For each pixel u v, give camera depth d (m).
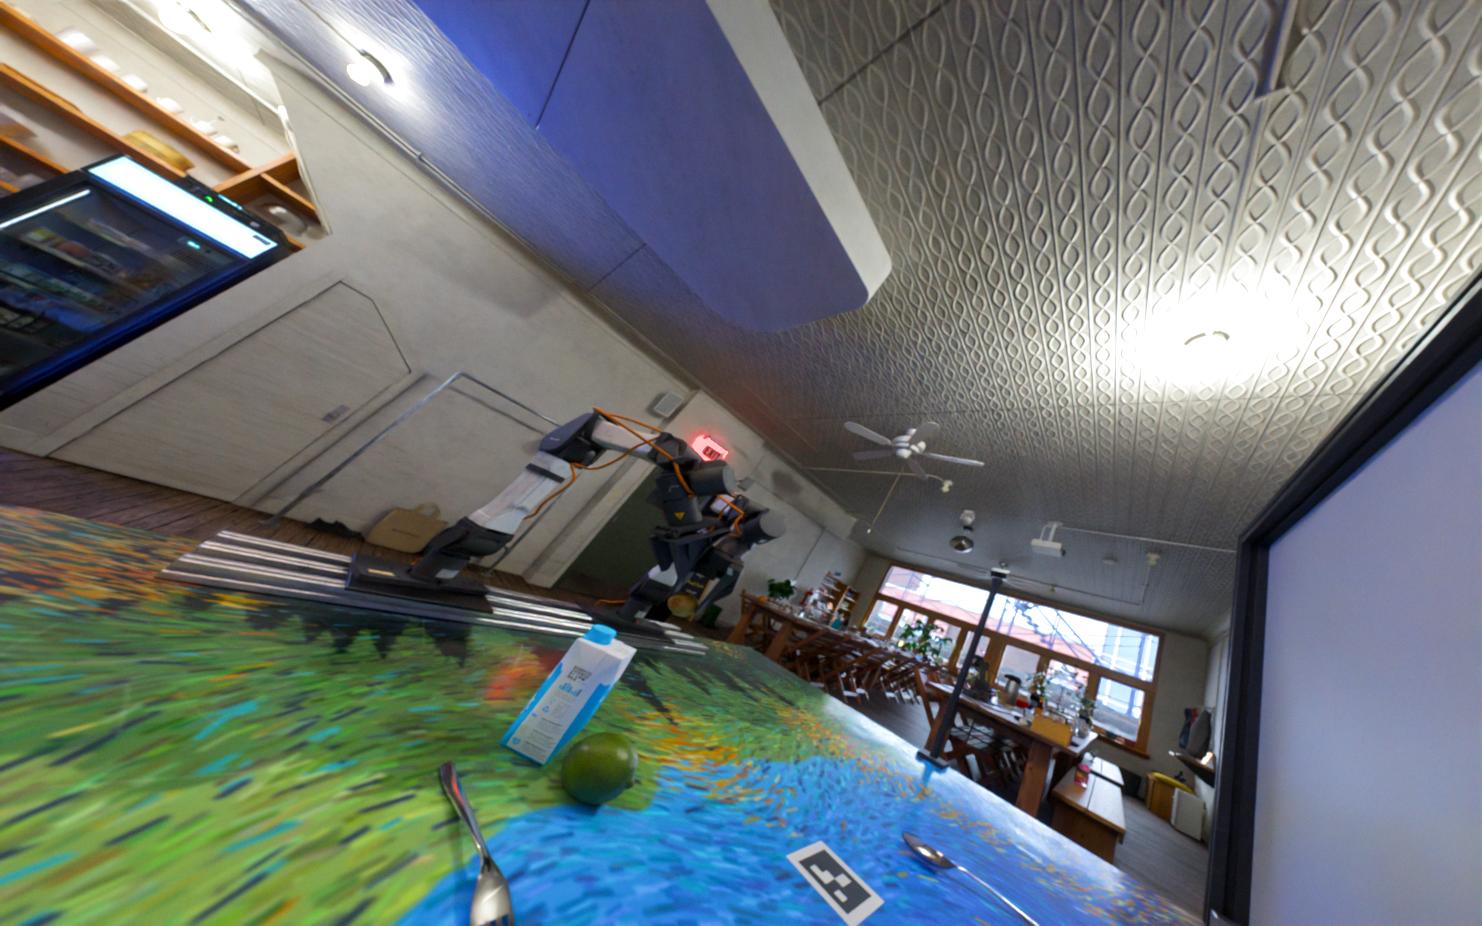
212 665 0.323
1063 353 2.157
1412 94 1.005
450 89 2.071
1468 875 0.296
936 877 0.441
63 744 0.222
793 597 6.553
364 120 2.525
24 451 1.994
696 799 0.406
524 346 3.449
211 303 2.321
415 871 0.231
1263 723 0.683
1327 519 0.627
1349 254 1.335
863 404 3.471
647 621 0.960
